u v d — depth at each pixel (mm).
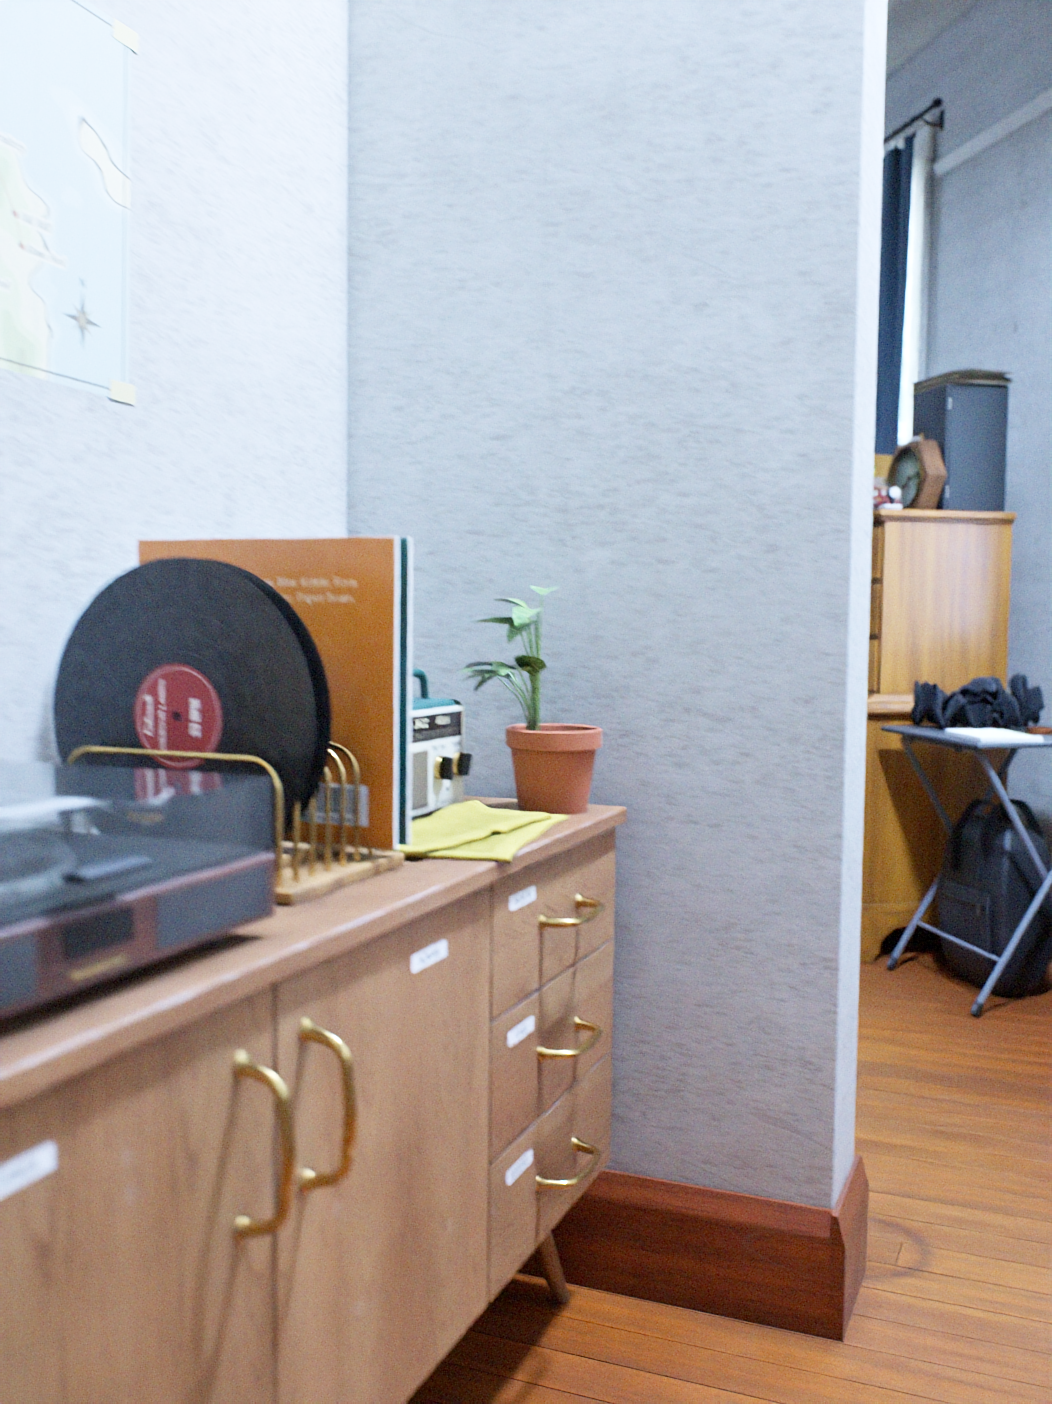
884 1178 2299
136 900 924
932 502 3748
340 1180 1088
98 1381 870
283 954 1038
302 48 1857
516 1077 1529
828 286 1728
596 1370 1707
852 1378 1696
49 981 847
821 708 1762
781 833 1792
